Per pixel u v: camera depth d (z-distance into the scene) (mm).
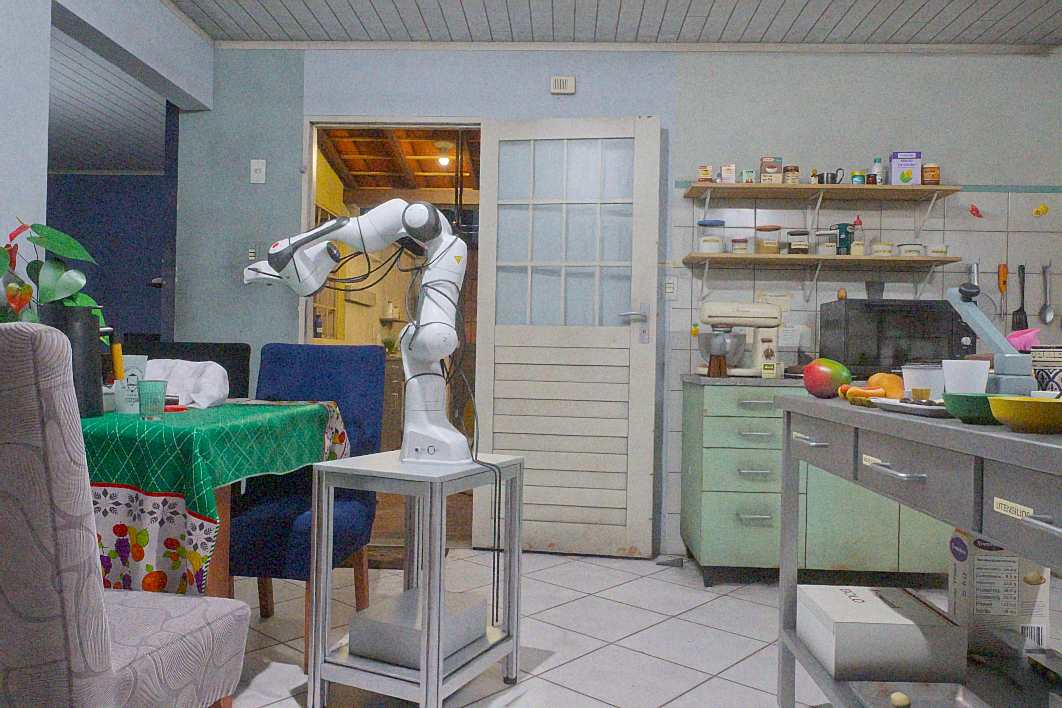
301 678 2310
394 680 1973
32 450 1062
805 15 3547
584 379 3793
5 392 1052
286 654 2491
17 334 1037
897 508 3251
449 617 2116
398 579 3345
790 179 3693
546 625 2811
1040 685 1773
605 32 3778
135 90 4774
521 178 3911
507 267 3859
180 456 1630
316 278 2283
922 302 3381
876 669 1772
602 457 3766
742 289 3864
